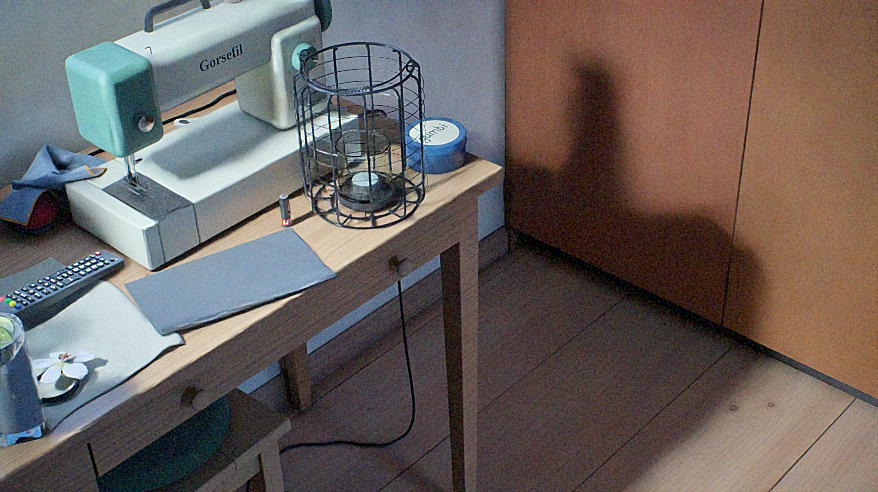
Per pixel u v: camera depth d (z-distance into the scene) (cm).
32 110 186.8
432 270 281.3
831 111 220.5
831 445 242.5
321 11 181.5
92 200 169.9
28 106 186.0
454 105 264.4
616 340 270.8
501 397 256.8
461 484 224.9
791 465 238.3
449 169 186.6
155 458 177.1
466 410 214.1
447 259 196.7
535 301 283.0
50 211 175.8
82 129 165.6
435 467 240.8
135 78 159.1
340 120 182.6
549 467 239.9
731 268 253.0
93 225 173.1
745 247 248.0
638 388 257.8
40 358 153.7
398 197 180.4
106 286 165.3
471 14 257.2
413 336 274.0
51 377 147.7
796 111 225.5
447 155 185.0
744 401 253.5
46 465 141.0
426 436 247.9
